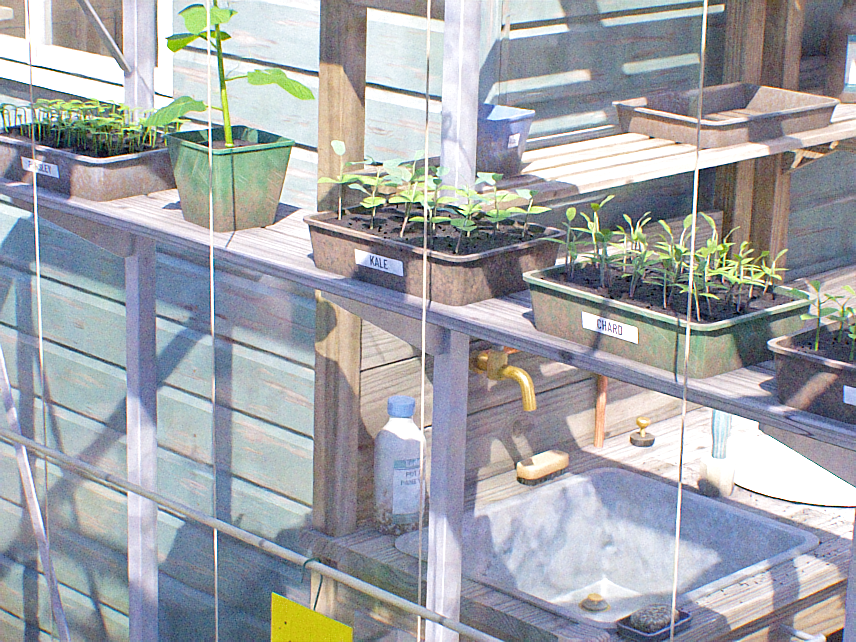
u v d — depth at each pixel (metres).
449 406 2.500
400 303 2.219
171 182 2.682
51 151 2.627
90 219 2.575
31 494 3.146
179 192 2.516
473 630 1.690
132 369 2.925
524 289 2.271
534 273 2.125
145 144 2.681
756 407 1.917
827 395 1.881
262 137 2.539
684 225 2.088
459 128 2.410
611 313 2.040
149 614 3.027
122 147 2.677
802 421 1.884
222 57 2.467
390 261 2.244
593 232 2.144
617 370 2.025
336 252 2.301
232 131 2.564
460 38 2.381
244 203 2.479
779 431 1.962
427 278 2.213
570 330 2.089
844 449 2.049
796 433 1.892
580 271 2.155
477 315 2.172
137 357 2.912
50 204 2.628
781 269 2.079
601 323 2.053
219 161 2.433
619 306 2.022
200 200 2.484
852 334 1.870
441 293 2.206
